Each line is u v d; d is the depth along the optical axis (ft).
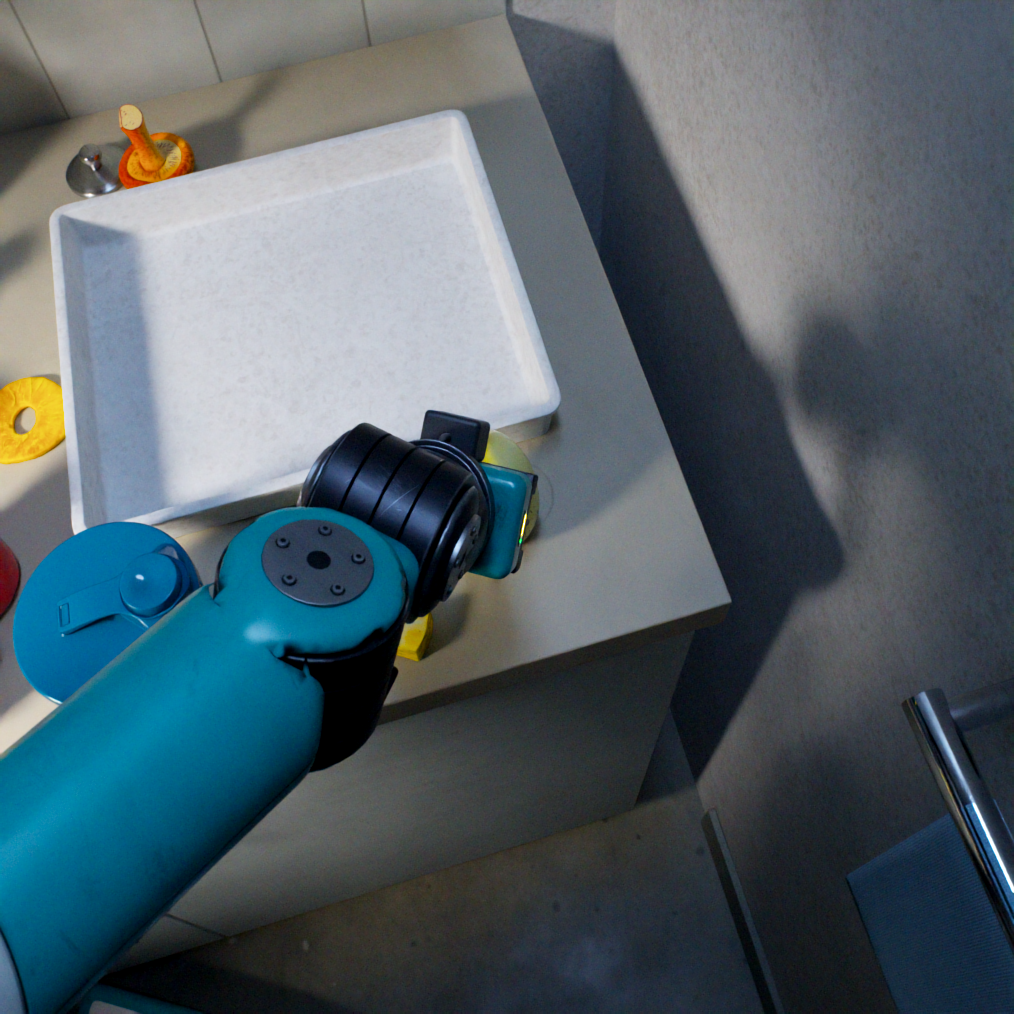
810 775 3.333
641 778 4.185
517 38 3.397
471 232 2.872
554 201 2.926
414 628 2.298
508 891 4.945
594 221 4.260
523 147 3.023
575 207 2.913
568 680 2.805
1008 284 1.709
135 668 1.081
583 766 3.716
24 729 2.308
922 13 1.762
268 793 1.111
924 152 1.856
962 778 1.780
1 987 0.906
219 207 2.920
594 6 3.376
